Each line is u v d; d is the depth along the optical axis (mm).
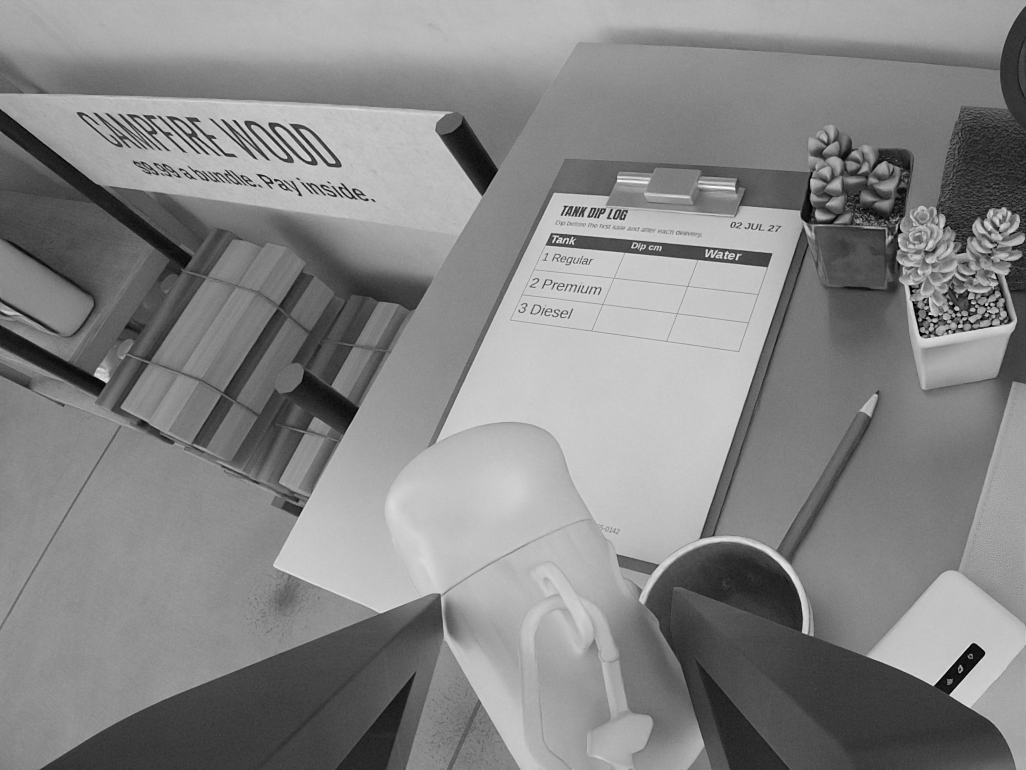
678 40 651
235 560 1702
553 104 627
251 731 73
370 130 763
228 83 956
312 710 79
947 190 494
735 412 469
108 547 1814
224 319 1183
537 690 120
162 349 1187
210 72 945
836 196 414
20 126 1051
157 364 1168
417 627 118
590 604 127
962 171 493
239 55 888
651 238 538
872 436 448
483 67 769
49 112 978
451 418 518
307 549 510
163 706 76
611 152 588
